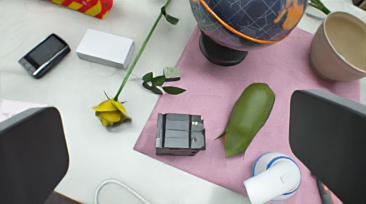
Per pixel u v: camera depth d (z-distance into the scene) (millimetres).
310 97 59
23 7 449
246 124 362
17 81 377
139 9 501
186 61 462
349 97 501
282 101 462
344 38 521
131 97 406
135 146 369
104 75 415
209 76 456
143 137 378
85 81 403
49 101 374
